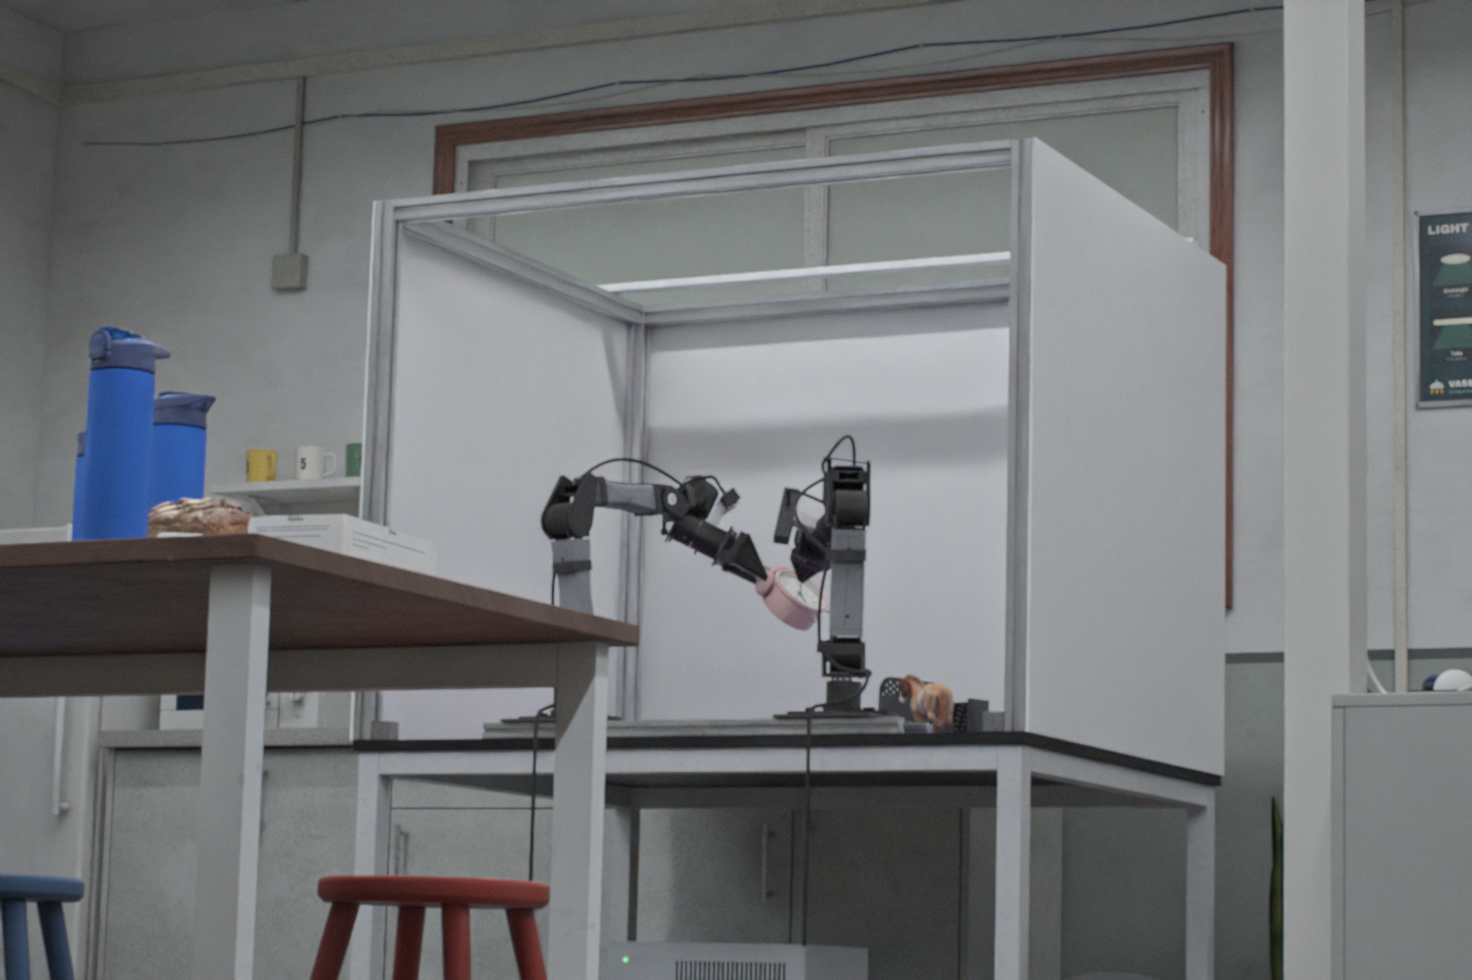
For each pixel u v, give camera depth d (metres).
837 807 6.910
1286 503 4.446
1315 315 4.467
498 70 8.486
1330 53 4.514
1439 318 7.300
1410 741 4.212
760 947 6.345
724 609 7.156
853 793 6.898
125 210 8.946
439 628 3.723
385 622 3.677
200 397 3.808
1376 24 7.471
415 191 8.542
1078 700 5.873
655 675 7.206
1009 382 5.760
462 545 6.643
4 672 4.182
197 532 3.615
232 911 3.145
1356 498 4.441
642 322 7.303
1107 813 7.470
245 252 8.749
